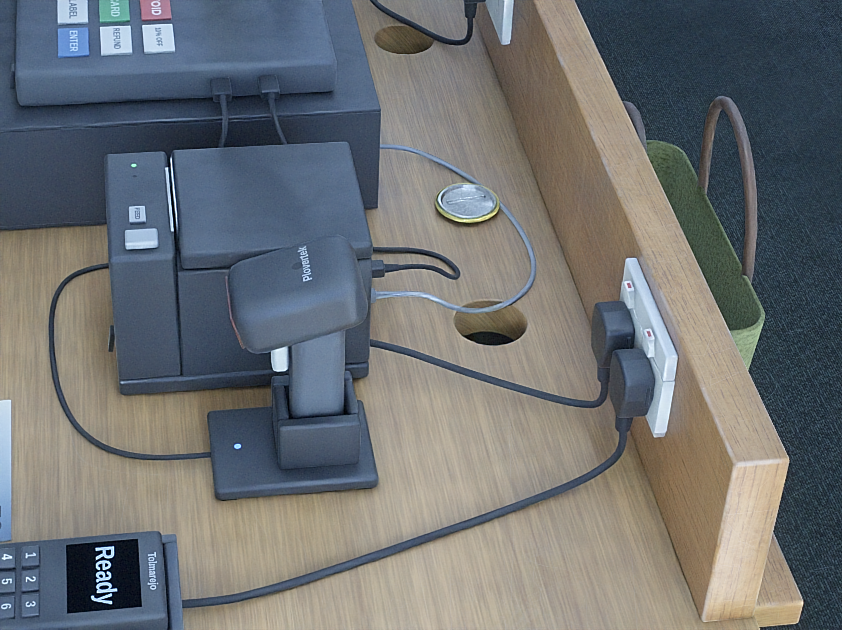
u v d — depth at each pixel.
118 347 1.348
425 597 1.232
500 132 1.701
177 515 1.284
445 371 1.422
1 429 1.346
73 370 1.404
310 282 1.211
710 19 3.788
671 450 1.266
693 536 1.227
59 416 1.362
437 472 1.330
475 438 1.361
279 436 1.285
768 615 1.545
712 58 3.659
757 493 1.150
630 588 1.246
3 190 1.516
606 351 1.306
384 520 1.289
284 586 1.227
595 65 1.512
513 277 1.523
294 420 1.285
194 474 1.318
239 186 1.375
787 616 1.550
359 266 1.261
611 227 1.386
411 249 1.542
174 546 1.224
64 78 1.487
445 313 1.480
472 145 1.682
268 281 1.222
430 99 1.743
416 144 1.679
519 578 1.250
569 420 1.382
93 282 1.493
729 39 3.724
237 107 1.519
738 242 3.156
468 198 1.602
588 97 1.471
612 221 1.382
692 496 1.223
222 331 1.354
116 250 1.305
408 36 1.865
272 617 1.212
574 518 1.298
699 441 1.199
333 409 1.293
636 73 3.600
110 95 1.504
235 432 1.335
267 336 1.218
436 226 1.577
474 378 1.397
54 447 1.334
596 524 1.294
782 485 1.149
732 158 3.368
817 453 2.731
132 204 1.351
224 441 1.327
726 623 1.225
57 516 1.278
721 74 3.610
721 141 3.413
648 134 3.422
